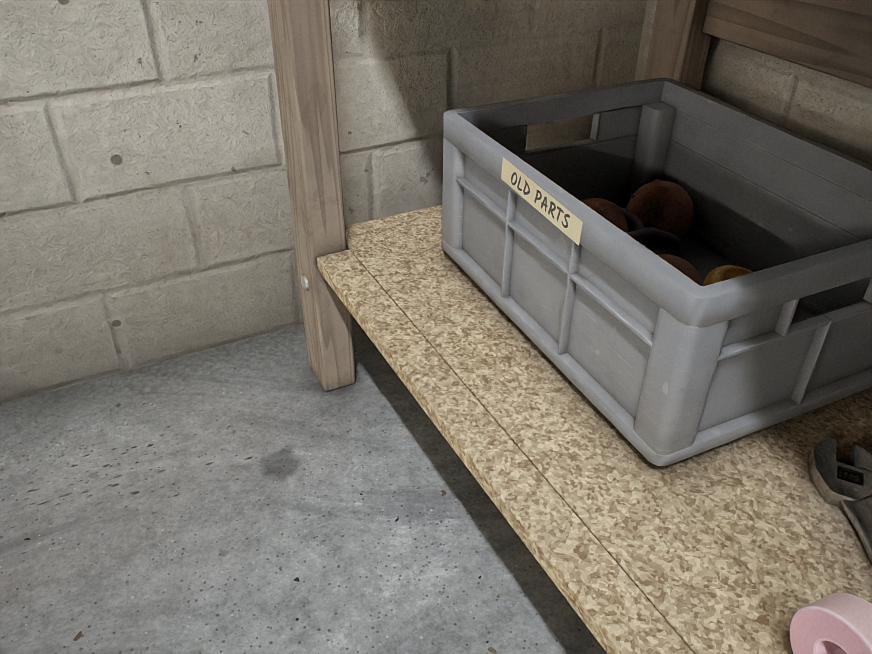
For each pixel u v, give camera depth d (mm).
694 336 521
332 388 1003
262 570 773
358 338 1102
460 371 708
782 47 874
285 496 855
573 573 526
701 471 607
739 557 539
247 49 885
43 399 986
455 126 766
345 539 806
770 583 521
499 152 701
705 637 487
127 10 807
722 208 850
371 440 930
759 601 509
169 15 828
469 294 817
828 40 821
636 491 589
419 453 912
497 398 677
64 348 976
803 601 510
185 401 985
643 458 618
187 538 805
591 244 598
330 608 738
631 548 544
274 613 733
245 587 757
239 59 887
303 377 1028
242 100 914
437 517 832
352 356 989
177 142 904
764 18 885
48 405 976
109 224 919
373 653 700
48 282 921
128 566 776
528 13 1032
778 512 573
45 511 834
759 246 815
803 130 937
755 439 637
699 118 848
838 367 652
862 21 782
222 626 721
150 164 903
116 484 866
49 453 906
